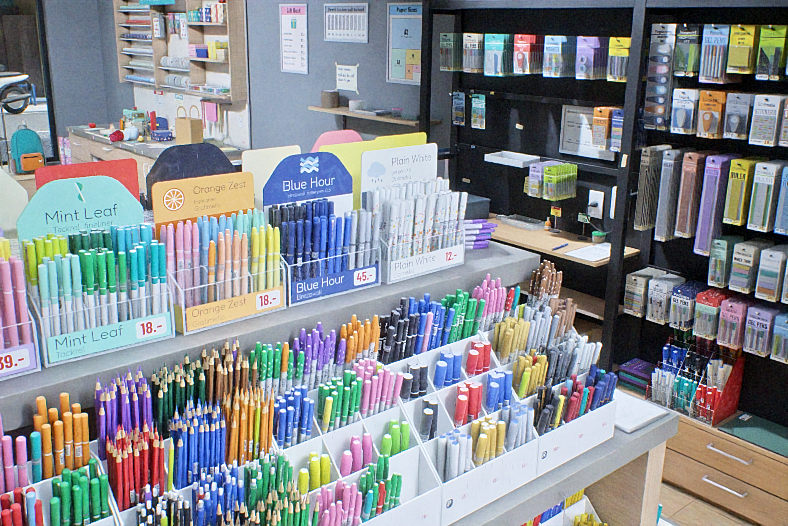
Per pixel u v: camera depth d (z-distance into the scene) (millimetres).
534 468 1467
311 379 1277
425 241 1528
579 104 3523
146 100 7243
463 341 1494
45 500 1020
